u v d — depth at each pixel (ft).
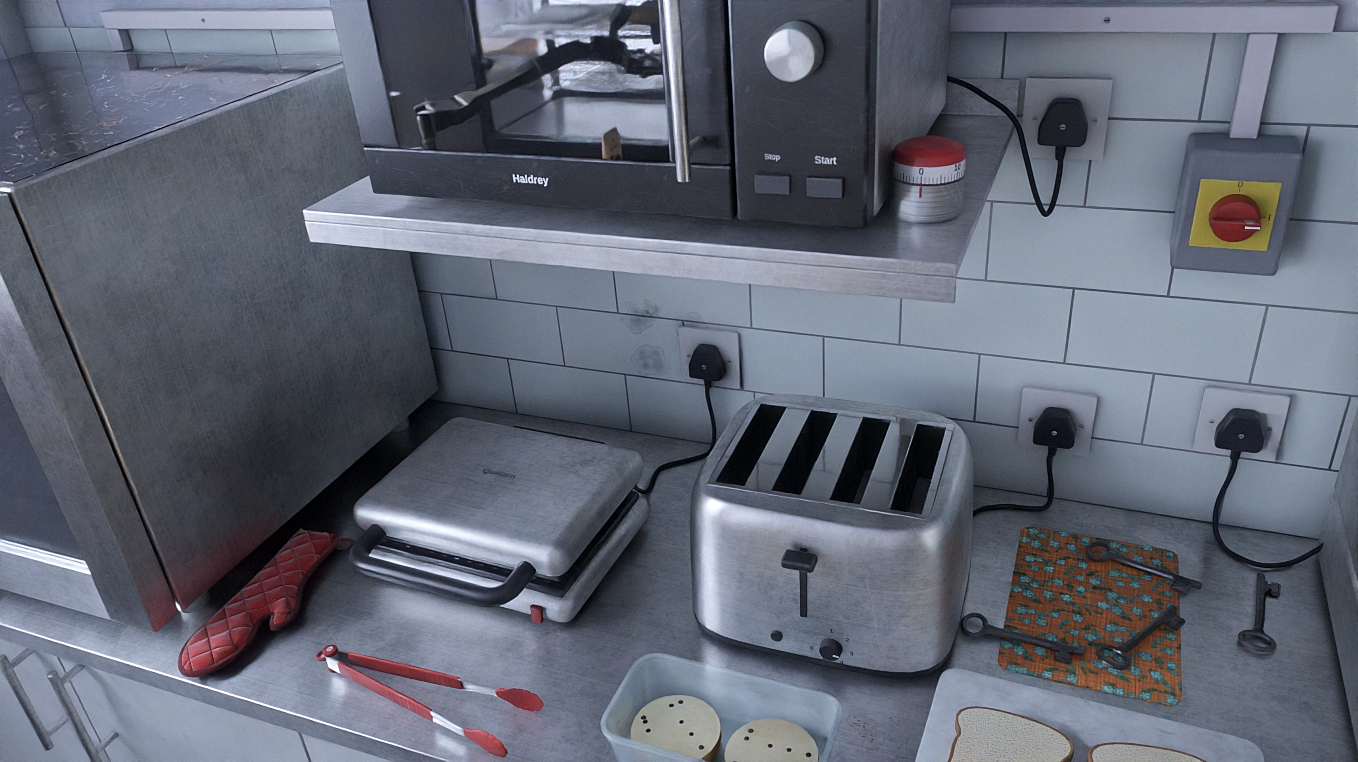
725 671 3.661
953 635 3.610
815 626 3.544
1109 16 3.383
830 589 3.445
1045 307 4.004
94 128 3.693
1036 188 3.650
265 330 4.163
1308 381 3.766
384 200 3.377
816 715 3.457
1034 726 3.255
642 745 3.304
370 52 3.036
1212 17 3.275
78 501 3.592
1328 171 3.414
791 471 3.750
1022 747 3.188
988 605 3.857
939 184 2.798
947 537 3.355
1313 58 3.276
